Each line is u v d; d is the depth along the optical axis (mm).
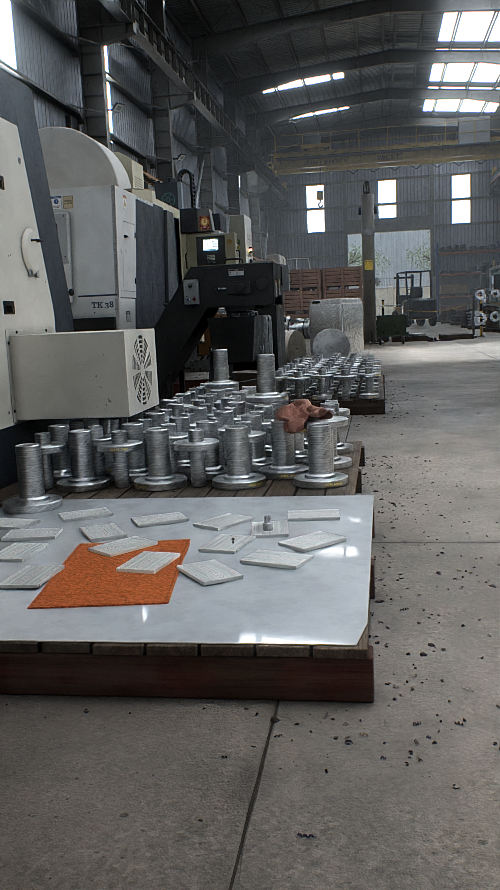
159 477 3360
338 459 3633
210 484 3396
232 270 6711
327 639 1731
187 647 1738
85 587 2129
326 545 2414
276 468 3466
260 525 2648
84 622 1894
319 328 15387
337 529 2594
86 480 3400
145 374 3922
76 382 3671
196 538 2565
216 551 2397
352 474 3465
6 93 3752
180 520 2778
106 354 3631
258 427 3674
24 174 3897
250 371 6136
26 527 2801
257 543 2478
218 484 3289
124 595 2053
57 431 3593
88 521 2849
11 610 1997
